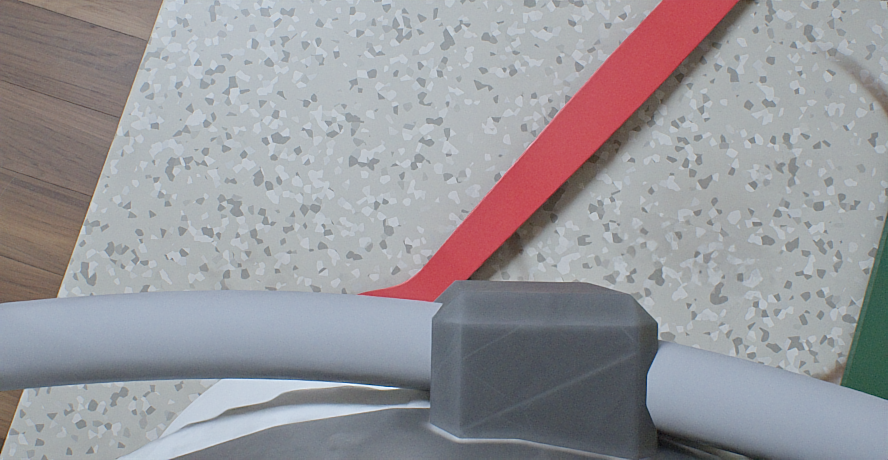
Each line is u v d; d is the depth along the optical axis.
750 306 0.195
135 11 1.150
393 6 0.203
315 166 0.199
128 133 0.201
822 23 0.200
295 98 0.201
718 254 0.196
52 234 1.124
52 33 1.149
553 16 0.202
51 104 1.140
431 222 0.198
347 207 0.198
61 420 0.195
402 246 0.197
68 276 0.198
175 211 0.199
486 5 0.202
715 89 0.199
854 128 0.198
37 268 1.120
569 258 0.196
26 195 1.129
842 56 0.200
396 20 0.202
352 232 0.198
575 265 0.196
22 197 1.129
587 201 0.198
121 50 1.145
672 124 0.199
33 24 1.151
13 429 0.195
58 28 1.150
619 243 0.196
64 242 1.122
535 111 0.200
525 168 0.192
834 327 0.194
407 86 0.201
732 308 0.195
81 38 1.148
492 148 0.199
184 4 0.204
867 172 0.197
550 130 0.192
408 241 0.197
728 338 0.194
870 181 0.197
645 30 0.195
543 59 0.201
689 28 0.195
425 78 0.201
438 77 0.201
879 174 0.197
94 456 0.194
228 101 0.201
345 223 0.198
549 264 0.196
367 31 0.202
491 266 0.197
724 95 0.199
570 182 0.198
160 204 0.199
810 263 0.195
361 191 0.199
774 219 0.196
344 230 0.198
